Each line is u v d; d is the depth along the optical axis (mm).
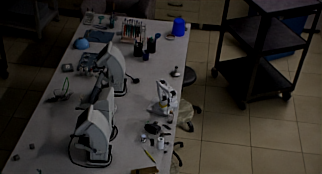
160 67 3775
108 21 4326
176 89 3551
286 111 4657
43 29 5711
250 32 4455
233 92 4873
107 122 2826
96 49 3945
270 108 4685
